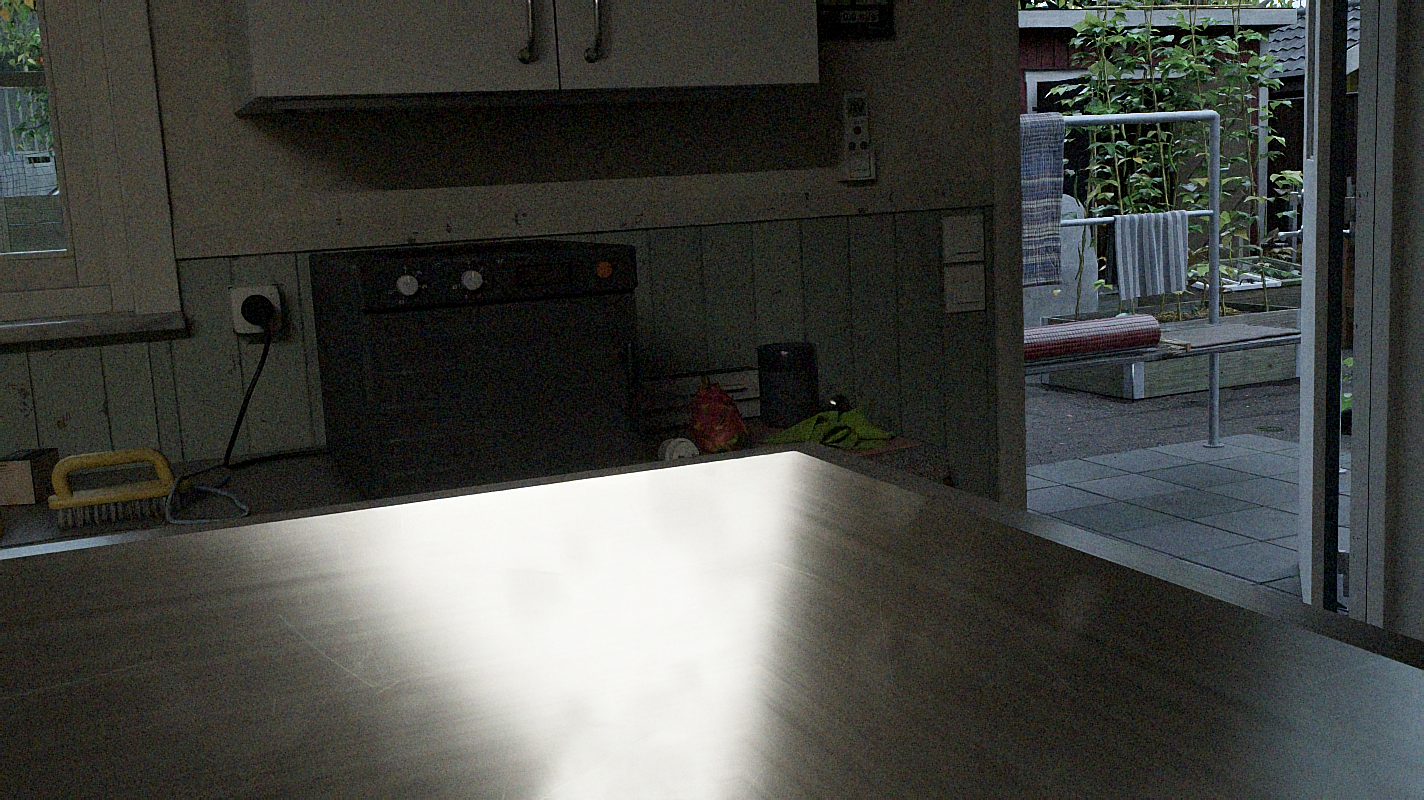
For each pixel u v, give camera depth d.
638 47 1.953
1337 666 0.213
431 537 0.344
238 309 2.056
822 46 2.433
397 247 2.188
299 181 2.121
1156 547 4.630
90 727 0.311
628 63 1.950
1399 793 0.199
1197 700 0.236
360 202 2.160
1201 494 5.316
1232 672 0.231
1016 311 2.638
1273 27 13.716
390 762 0.332
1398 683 0.203
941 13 2.517
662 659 0.361
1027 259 5.613
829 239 2.482
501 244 1.960
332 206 2.145
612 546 0.360
